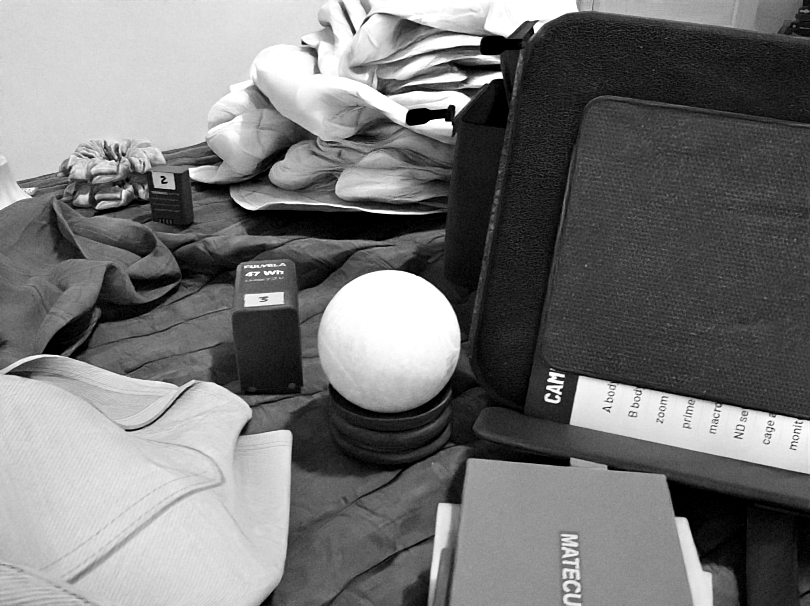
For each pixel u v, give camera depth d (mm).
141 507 250
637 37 353
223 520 271
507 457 390
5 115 1427
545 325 368
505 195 373
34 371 403
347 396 369
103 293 512
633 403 362
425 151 665
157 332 517
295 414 424
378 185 662
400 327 349
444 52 685
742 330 348
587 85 362
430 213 678
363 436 375
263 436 386
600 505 264
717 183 346
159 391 421
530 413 373
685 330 354
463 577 236
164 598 231
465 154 452
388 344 347
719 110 349
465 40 683
